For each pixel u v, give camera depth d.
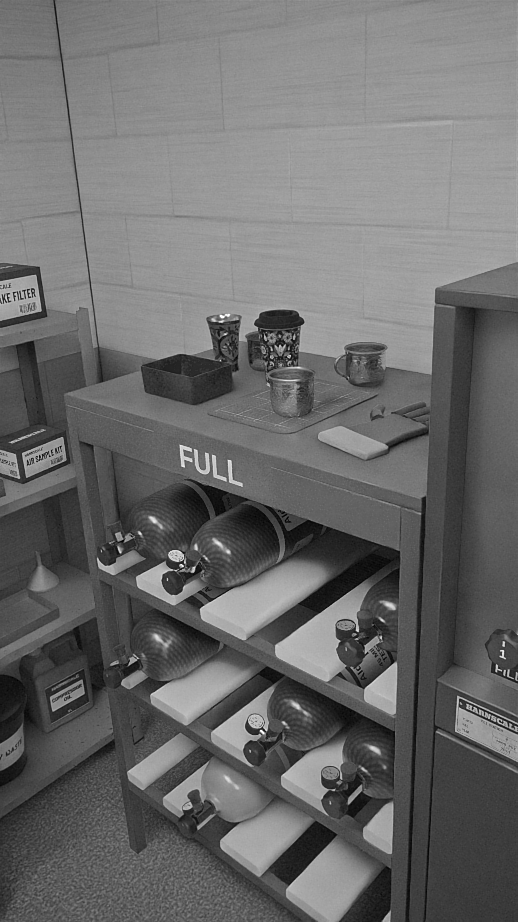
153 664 1.843
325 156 1.721
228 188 1.934
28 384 2.338
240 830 1.876
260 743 1.590
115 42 2.032
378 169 1.645
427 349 1.704
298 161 1.772
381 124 1.611
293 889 1.725
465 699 1.127
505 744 1.104
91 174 2.260
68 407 1.693
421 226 1.621
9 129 2.123
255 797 1.852
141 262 2.237
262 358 1.653
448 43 1.467
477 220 1.538
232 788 1.838
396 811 1.398
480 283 0.963
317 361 1.840
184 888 2.079
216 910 2.016
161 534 1.733
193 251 2.084
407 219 1.637
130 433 1.571
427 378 1.679
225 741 1.703
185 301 2.166
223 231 1.990
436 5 1.460
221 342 1.752
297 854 2.161
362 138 1.647
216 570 1.624
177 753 2.120
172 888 2.081
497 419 1.008
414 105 1.549
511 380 0.978
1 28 2.045
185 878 2.107
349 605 1.588
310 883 1.737
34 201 2.225
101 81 2.112
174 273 2.160
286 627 2.081
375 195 1.669
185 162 2.002
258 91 1.784
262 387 1.670
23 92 2.129
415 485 1.182
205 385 1.582
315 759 1.640
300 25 1.661
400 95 1.562
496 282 0.965
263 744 1.587
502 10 1.386
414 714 1.295
